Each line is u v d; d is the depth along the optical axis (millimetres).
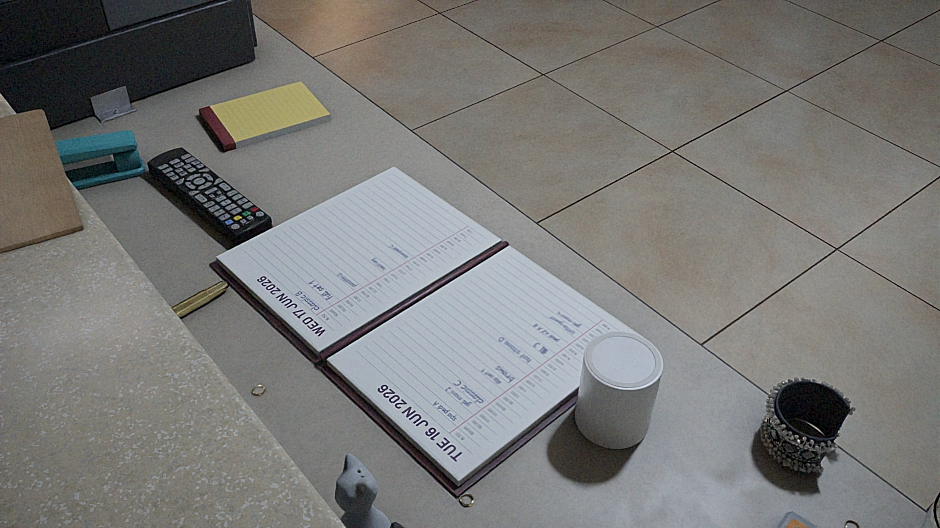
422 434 809
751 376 1890
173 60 1246
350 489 660
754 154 2509
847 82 2818
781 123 2632
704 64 2887
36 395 445
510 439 807
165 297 954
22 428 429
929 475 1711
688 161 2480
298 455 805
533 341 898
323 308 927
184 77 1271
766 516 767
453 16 3108
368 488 651
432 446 799
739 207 2326
